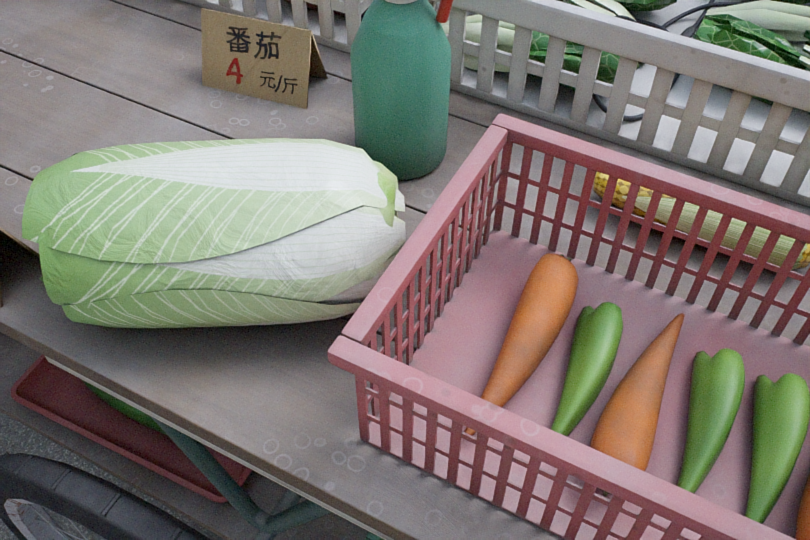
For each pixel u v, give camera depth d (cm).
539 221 67.9
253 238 55.6
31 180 76.0
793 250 57.6
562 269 62.7
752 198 57.5
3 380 118.3
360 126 72.9
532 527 54.0
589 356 59.1
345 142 79.3
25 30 91.4
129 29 91.7
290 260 56.2
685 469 55.2
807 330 62.0
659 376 58.1
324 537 103.4
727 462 56.8
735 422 58.9
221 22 81.0
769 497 53.3
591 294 66.6
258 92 83.4
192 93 84.1
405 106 68.8
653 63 70.7
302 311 58.6
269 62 81.4
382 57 66.2
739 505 54.7
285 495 100.9
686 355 62.7
